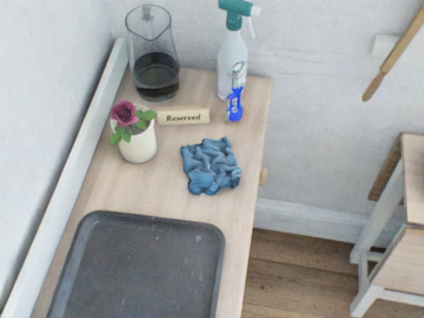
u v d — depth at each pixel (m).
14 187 0.889
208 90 1.250
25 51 0.863
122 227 1.029
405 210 1.202
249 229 1.031
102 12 1.197
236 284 0.965
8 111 0.834
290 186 1.731
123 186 1.092
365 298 1.629
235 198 1.073
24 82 0.873
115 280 0.965
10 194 0.879
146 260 0.988
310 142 1.509
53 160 1.033
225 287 0.962
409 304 1.815
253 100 1.231
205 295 0.948
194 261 0.986
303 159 1.587
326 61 1.235
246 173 1.109
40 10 0.898
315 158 1.572
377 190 1.561
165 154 1.140
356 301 1.712
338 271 1.885
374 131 1.419
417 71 1.215
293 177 1.681
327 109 1.376
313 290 1.841
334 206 1.789
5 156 0.845
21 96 0.869
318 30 1.162
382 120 1.376
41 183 0.993
